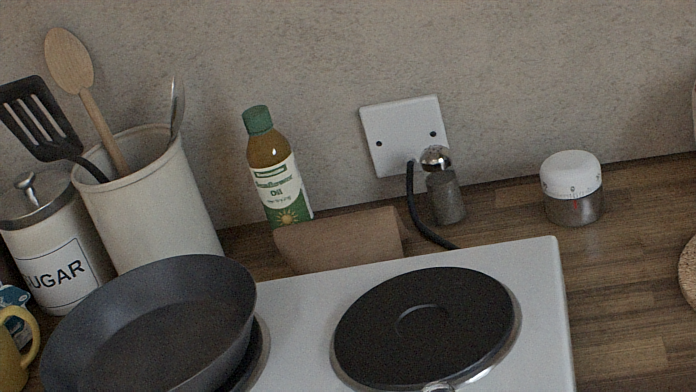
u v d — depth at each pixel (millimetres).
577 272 939
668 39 983
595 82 1017
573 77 1014
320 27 975
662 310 874
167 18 963
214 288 865
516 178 1091
